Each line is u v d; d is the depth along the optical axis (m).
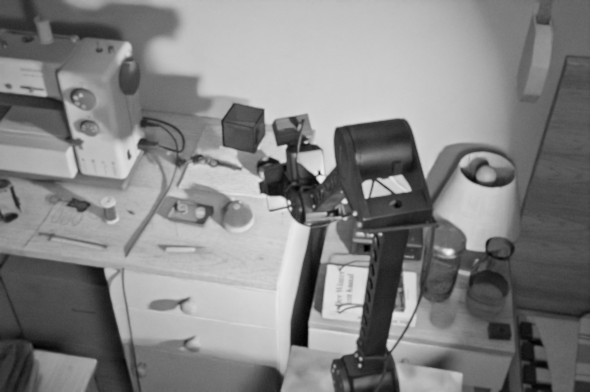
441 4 1.516
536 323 1.854
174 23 1.654
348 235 1.833
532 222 1.810
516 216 1.653
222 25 1.637
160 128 1.772
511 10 1.499
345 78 1.674
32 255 1.478
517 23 1.515
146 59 1.732
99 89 1.441
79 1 1.658
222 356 1.599
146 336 1.598
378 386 1.012
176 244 1.485
